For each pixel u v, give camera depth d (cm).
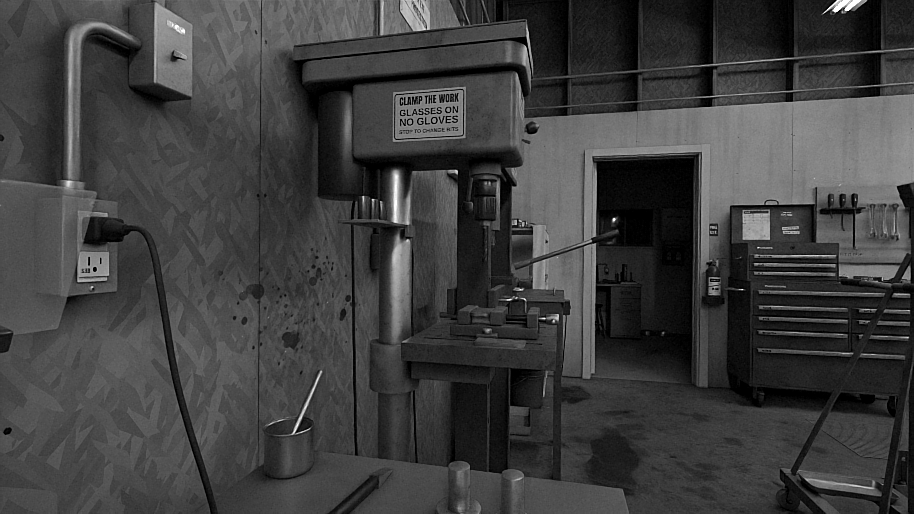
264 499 54.8
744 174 378.9
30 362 48.9
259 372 86.1
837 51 373.7
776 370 329.6
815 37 377.4
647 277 653.2
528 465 240.4
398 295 95.1
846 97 372.2
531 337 86.2
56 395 51.4
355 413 106.2
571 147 411.9
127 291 59.7
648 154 396.3
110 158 57.3
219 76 75.4
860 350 179.5
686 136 389.3
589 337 406.9
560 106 411.8
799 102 369.4
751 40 388.5
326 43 91.2
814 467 241.0
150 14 58.5
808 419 311.0
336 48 90.6
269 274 88.8
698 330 387.1
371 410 137.5
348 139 94.5
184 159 68.6
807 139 368.1
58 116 51.4
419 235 182.4
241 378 81.3
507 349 77.7
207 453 73.6
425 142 88.0
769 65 385.3
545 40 429.5
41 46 49.6
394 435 95.1
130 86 59.4
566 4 424.9
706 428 294.1
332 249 113.1
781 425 300.4
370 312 136.1
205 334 72.9
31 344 49.0
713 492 214.7
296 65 97.1
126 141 59.4
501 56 82.9
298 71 97.9
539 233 326.3
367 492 54.8
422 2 182.3
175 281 67.2
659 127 394.4
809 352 321.8
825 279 327.5
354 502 52.2
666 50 404.4
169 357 48.3
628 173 659.1
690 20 399.8
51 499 51.0
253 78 83.7
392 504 53.9
